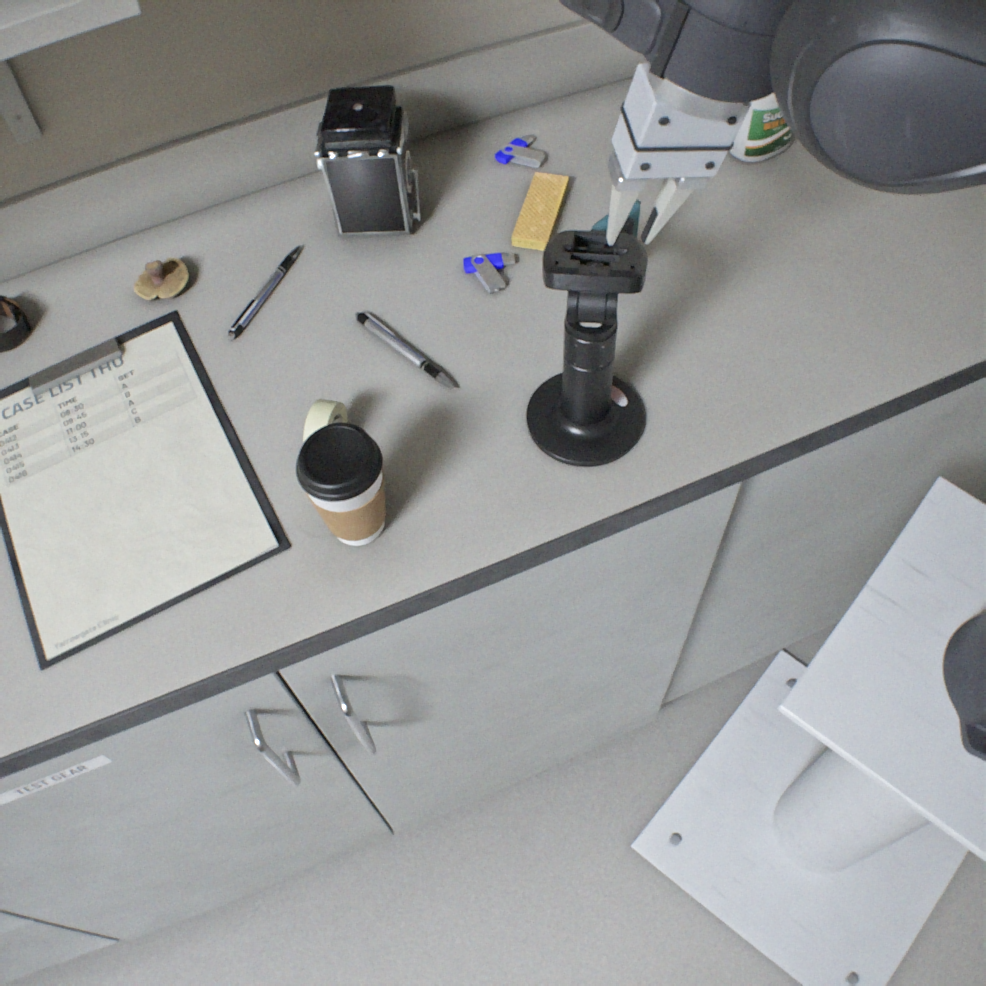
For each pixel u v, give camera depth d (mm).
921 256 893
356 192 889
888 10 298
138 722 705
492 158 1009
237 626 719
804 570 1204
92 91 847
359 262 931
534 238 917
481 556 740
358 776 1075
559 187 957
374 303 898
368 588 731
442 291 901
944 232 911
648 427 798
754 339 845
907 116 315
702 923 1375
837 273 886
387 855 1464
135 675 701
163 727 762
